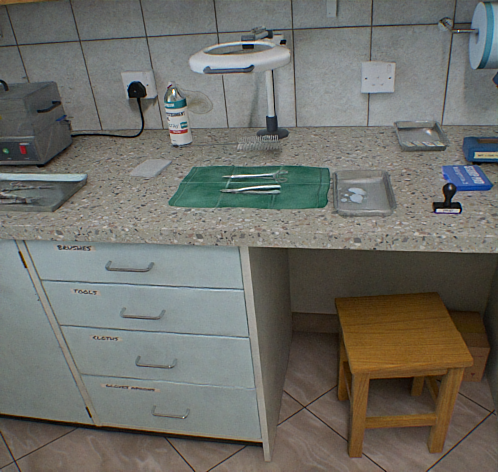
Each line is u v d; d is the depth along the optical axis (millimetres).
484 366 1659
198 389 1358
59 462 1546
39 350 1373
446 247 955
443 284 1743
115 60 1494
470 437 1519
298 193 1129
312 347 1917
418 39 1327
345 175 1175
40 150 1349
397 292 1795
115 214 1112
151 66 1488
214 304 1166
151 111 1570
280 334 1630
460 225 968
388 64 1343
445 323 1354
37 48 1510
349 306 1447
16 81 1584
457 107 1411
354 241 981
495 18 1106
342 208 1054
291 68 1426
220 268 1102
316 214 1046
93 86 1551
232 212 1080
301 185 1162
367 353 1281
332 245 994
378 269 1751
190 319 1207
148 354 1308
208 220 1057
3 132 1331
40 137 1346
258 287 1193
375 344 1306
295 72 1430
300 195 1120
